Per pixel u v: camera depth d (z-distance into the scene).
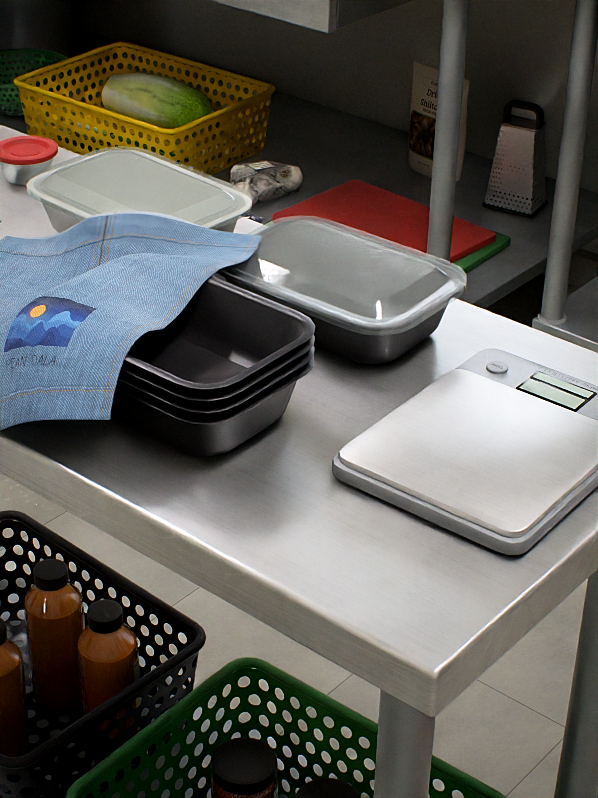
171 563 1.082
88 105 3.072
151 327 1.150
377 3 2.587
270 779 1.595
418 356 1.277
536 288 3.269
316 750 1.657
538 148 2.964
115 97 3.300
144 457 1.141
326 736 1.639
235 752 1.620
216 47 3.709
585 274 3.252
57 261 1.385
